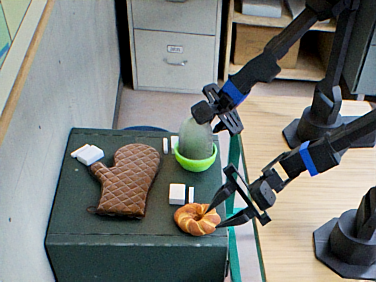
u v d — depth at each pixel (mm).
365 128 904
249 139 1423
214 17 2418
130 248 1155
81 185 1249
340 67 1273
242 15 2609
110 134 1402
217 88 1274
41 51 1110
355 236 1102
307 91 2930
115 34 2408
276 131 1469
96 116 1845
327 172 1374
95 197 1228
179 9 2369
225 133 2535
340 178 1365
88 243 1130
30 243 1023
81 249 1139
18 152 948
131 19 2382
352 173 1388
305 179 1340
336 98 1319
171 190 1256
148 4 2336
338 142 932
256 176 1318
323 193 1312
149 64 2574
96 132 1398
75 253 1148
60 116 1285
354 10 1136
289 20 2653
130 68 2816
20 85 894
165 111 2587
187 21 2419
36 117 1069
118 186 1226
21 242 964
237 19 2571
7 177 887
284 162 994
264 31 2715
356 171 1396
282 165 1000
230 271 1779
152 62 2567
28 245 1009
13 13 879
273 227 1200
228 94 1199
